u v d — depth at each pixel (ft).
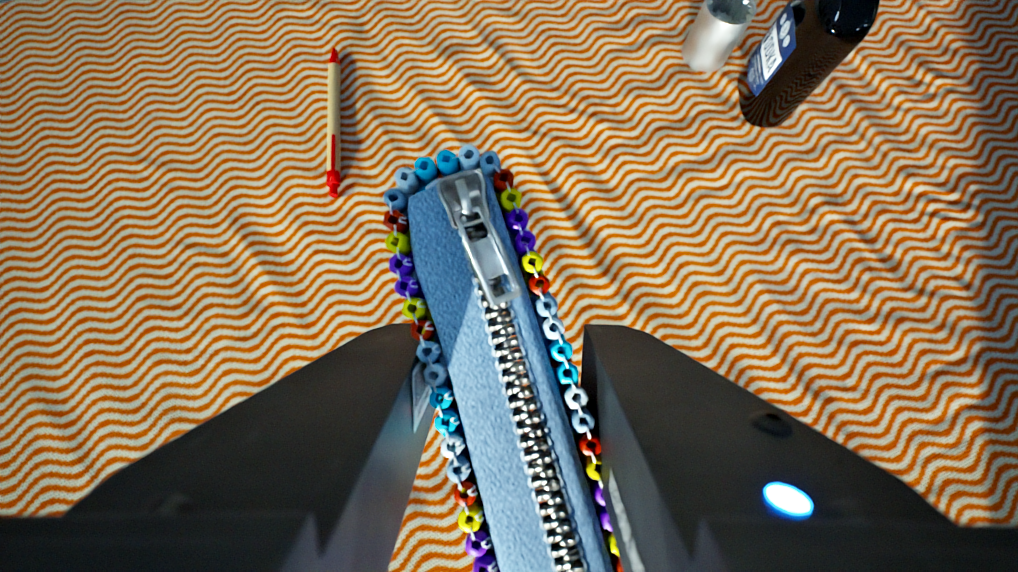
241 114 1.205
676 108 1.238
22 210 1.117
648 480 0.201
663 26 1.315
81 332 1.037
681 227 1.140
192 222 1.117
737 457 0.209
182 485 0.190
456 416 0.309
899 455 0.999
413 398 0.300
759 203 1.163
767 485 0.191
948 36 1.326
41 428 0.978
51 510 0.935
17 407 0.989
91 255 1.088
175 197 1.134
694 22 1.210
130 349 1.028
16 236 1.098
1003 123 1.246
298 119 1.204
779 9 1.341
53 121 1.187
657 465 0.202
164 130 1.187
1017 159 1.215
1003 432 1.017
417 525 0.941
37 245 1.092
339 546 0.171
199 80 1.232
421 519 0.944
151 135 1.182
